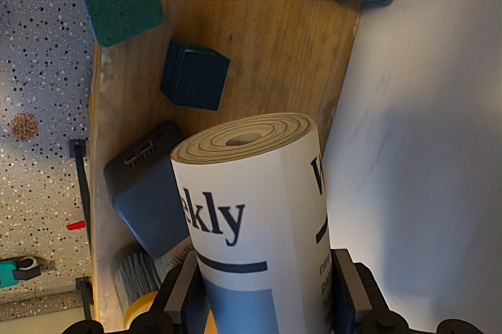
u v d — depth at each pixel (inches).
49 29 35.25
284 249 3.47
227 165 3.18
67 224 46.70
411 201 15.75
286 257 3.50
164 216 13.40
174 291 3.85
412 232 15.71
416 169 15.46
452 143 13.79
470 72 12.85
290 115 4.50
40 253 46.00
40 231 44.70
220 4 13.38
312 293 3.78
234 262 3.53
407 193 15.94
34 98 37.45
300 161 3.38
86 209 31.95
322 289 3.91
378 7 16.76
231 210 3.32
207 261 3.78
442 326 2.87
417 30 14.92
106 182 12.98
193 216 3.66
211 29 13.66
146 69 12.93
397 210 16.47
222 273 3.66
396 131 16.38
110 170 13.10
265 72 16.02
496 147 12.09
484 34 12.18
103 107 12.62
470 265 13.11
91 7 9.76
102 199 14.22
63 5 35.00
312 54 17.08
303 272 3.64
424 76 14.81
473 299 12.95
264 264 3.47
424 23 14.55
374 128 17.57
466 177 13.27
